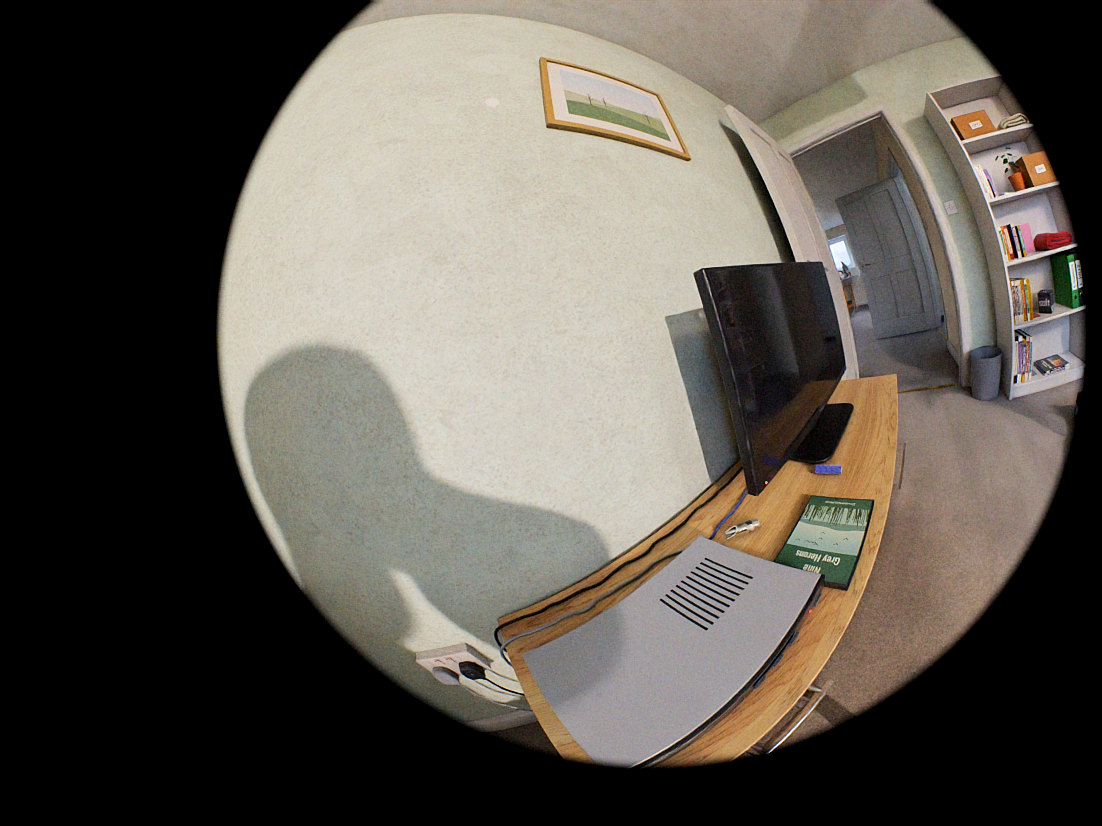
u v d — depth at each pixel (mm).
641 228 592
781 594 186
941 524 335
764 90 1172
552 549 337
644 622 196
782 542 316
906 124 741
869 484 337
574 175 498
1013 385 408
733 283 431
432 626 131
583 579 348
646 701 71
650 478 491
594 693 80
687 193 738
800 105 1263
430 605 156
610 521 417
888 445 404
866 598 302
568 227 474
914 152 795
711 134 981
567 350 438
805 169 2460
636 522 449
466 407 317
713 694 71
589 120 536
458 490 276
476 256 358
